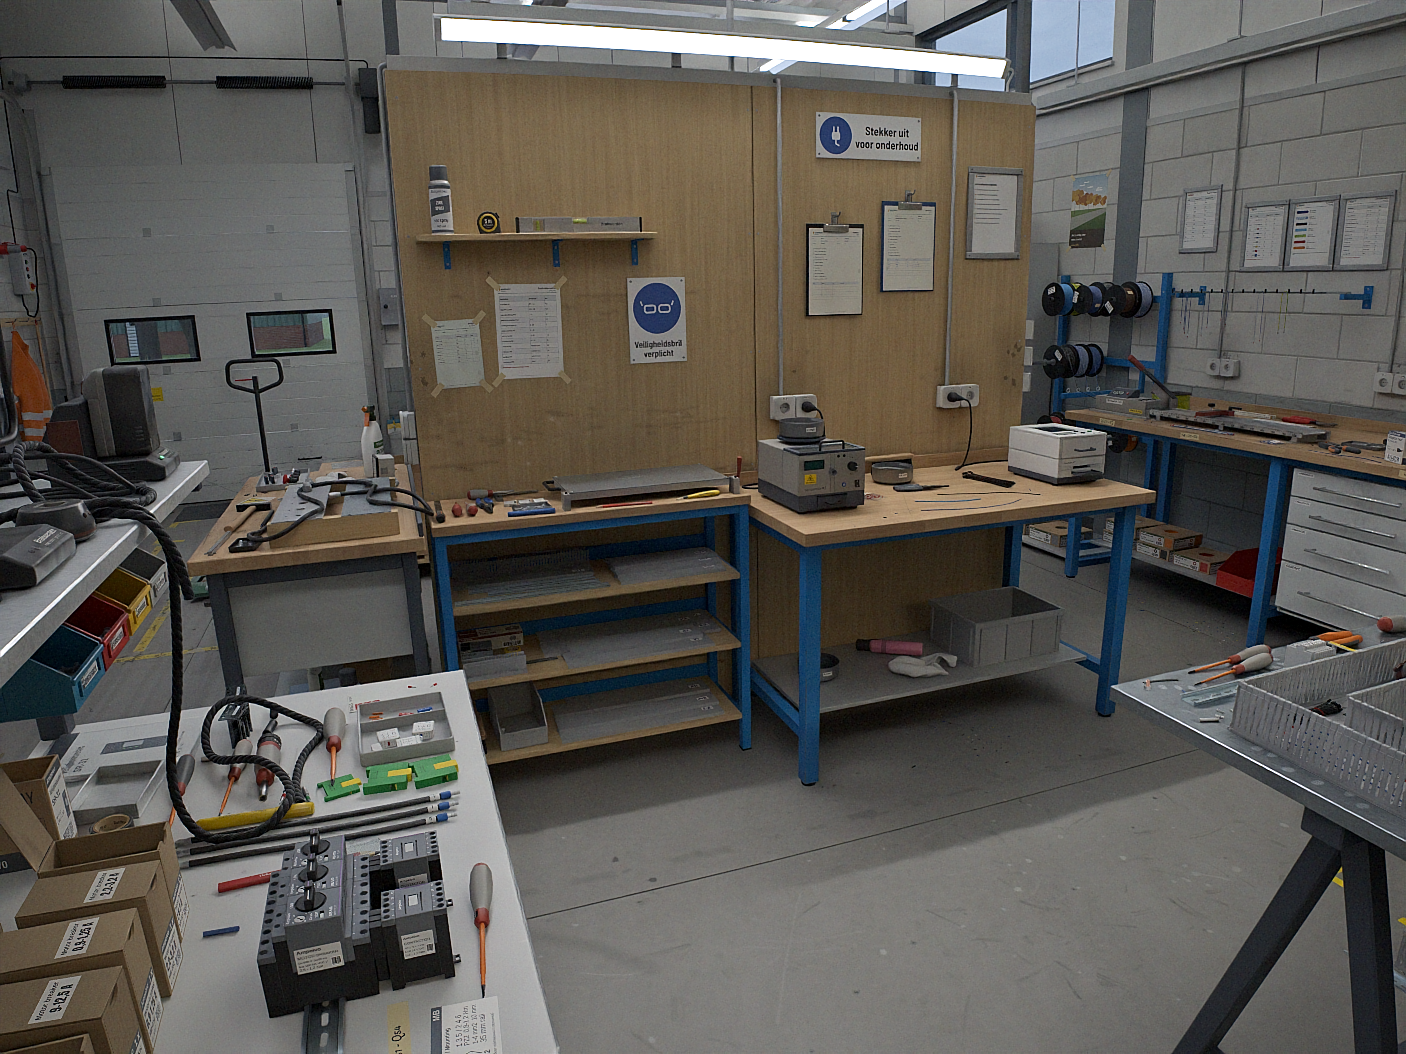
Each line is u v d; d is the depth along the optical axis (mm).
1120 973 1985
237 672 2364
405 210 2653
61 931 725
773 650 3442
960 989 1963
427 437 2830
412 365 2764
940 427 3462
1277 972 1953
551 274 2841
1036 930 2140
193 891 955
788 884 2351
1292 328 4117
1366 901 1120
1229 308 4433
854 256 3160
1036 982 1972
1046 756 2955
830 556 3430
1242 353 4393
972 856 2441
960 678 3095
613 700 3099
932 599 3394
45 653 944
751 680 3181
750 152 2963
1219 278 4466
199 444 7079
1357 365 3838
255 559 2292
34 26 6090
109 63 6308
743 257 3040
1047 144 5510
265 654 2431
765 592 3371
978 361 3451
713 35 2790
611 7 5965
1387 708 1248
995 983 1976
